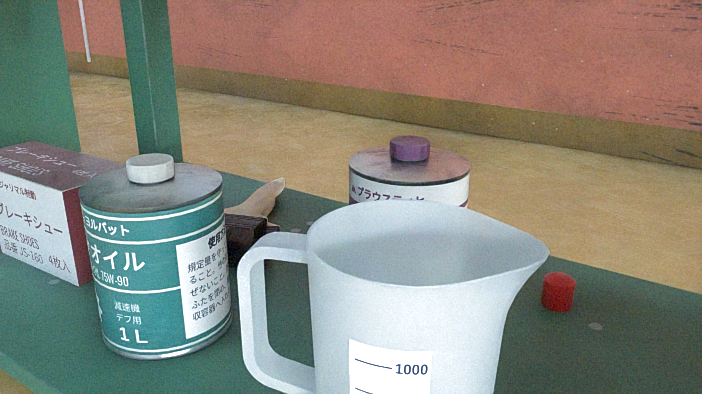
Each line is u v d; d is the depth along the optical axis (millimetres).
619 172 1524
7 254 639
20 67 1082
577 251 1087
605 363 465
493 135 1854
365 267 391
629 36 1556
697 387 438
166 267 442
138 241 429
